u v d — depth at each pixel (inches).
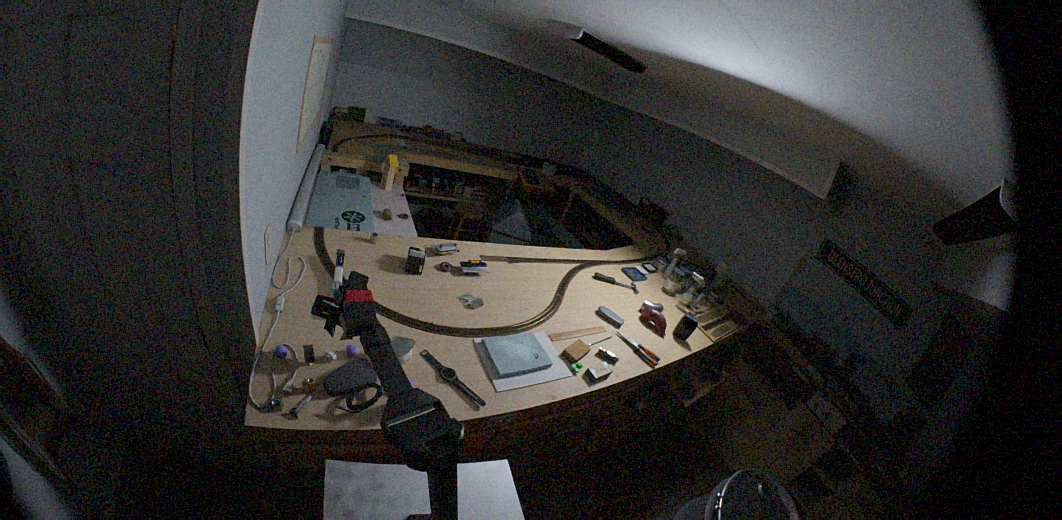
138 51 13.29
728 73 45.04
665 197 123.73
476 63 131.47
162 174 18.03
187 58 15.02
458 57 127.85
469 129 144.39
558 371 38.72
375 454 27.16
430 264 53.26
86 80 11.71
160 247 20.24
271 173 32.83
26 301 11.97
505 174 122.56
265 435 21.70
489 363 37.29
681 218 115.35
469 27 93.48
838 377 43.40
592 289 60.83
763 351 59.99
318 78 58.37
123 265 19.22
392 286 45.32
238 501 32.34
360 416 26.08
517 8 66.37
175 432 31.33
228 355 27.77
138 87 14.44
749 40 28.25
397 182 96.71
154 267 20.65
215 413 31.64
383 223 73.09
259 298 30.90
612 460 63.51
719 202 100.03
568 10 54.23
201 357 26.75
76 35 9.51
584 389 36.84
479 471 25.99
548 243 140.29
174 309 23.15
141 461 26.45
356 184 84.47
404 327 38.93
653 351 47.05
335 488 20.20
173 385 27.27
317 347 31.55
